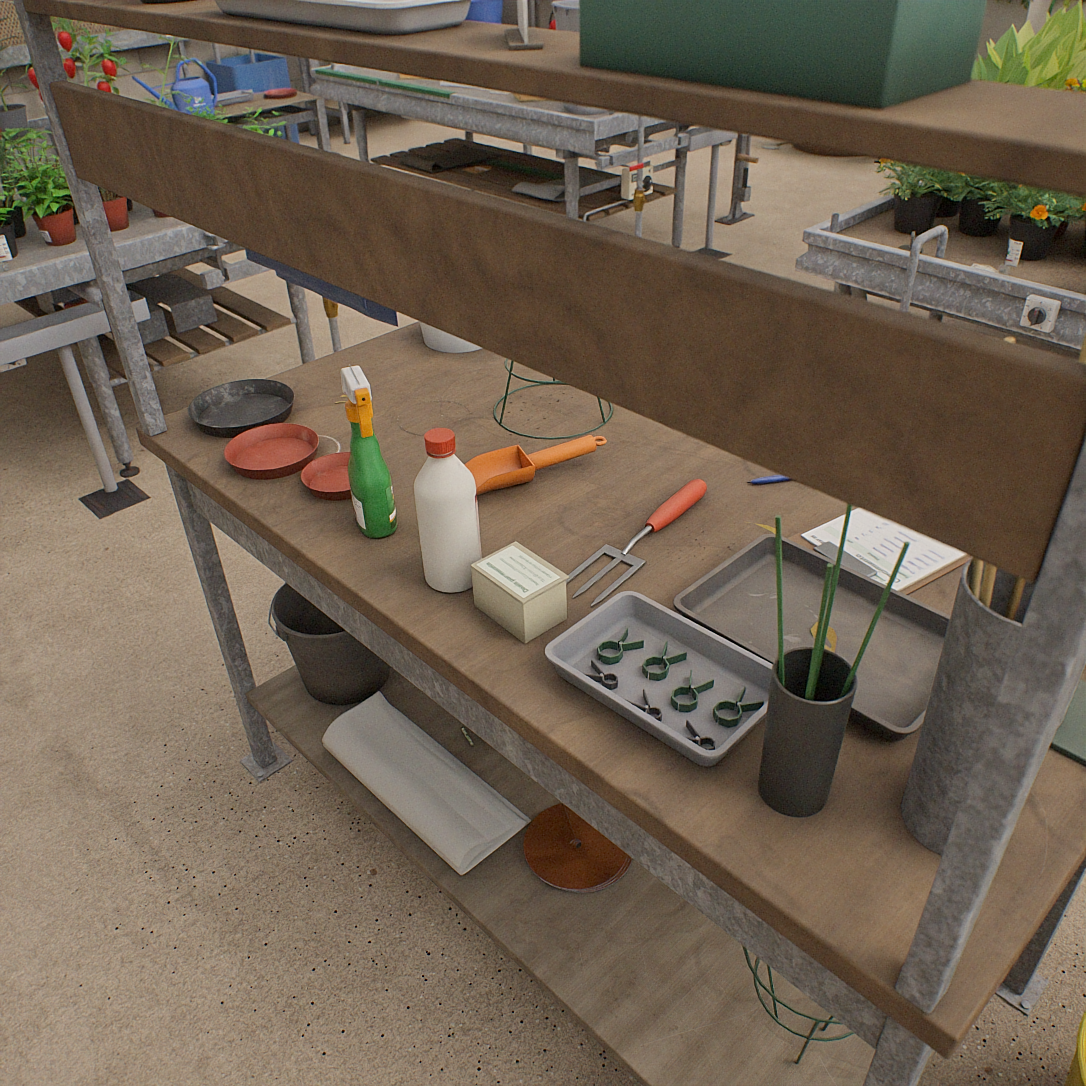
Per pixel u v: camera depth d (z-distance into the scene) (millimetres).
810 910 801
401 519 1299
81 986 1605
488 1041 1513
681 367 630
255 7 835
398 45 693
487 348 775
